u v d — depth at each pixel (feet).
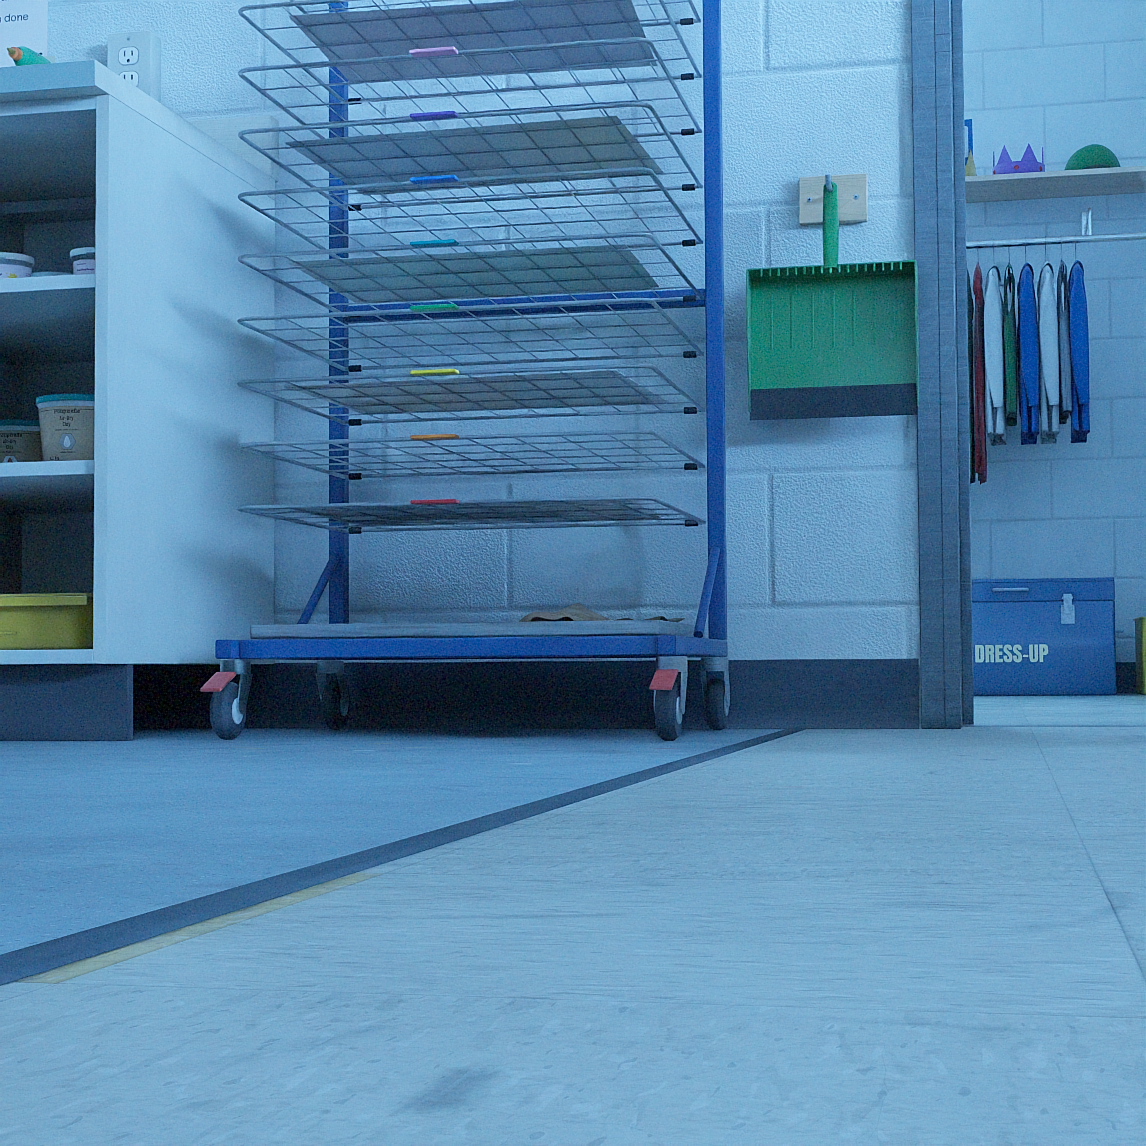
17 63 8.927
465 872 2.804
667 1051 1.482
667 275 8.737
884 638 9.287
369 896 2.514
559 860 2.972
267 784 5.013
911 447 9.299
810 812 3.926
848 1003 1.691
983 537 21.419
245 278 9.596
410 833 3.479
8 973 1.845
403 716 9.785
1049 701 16.295
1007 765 5.753
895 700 9.252
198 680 10.036
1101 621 19.424
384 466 9.891
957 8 9.736
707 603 8.828
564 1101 1.313
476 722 9.698
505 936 2.129
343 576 9.643
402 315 9.644
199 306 9.036
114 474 8.140
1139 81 21.269
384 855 2.993
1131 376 21.150
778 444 9.442
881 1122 1.246
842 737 8.156
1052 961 1.926
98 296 8.118
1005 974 1.846
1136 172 20.318
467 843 3.277
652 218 9.630
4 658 8.138
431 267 8.590
